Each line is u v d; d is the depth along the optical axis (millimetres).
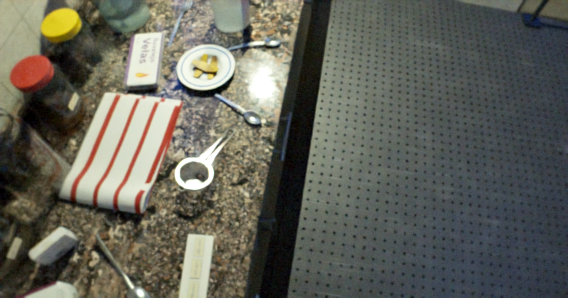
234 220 742
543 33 1255
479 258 883
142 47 920
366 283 854
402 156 1011
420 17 1264
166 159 801
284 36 971
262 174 789
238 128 840
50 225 724
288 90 1318
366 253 888
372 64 1157
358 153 1012
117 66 918
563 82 1151
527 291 844
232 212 750
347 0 1292
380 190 964
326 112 1071
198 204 756
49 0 842
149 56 906
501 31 1249
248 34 972
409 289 848
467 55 1189
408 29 1234
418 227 919
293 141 1826
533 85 1140
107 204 735
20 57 784
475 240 904
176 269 694
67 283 672
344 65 1153
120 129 826
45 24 756
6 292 659
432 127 1056
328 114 1068
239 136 830
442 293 844
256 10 1015
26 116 810
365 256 884
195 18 998
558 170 999
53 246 656
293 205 1676
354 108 1079
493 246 897
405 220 927
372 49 1187
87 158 792
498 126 1063
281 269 1544
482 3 2168
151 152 799
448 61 1174
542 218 932
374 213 935
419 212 937
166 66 919
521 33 1250
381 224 922
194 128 838
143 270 691
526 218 932
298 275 861
